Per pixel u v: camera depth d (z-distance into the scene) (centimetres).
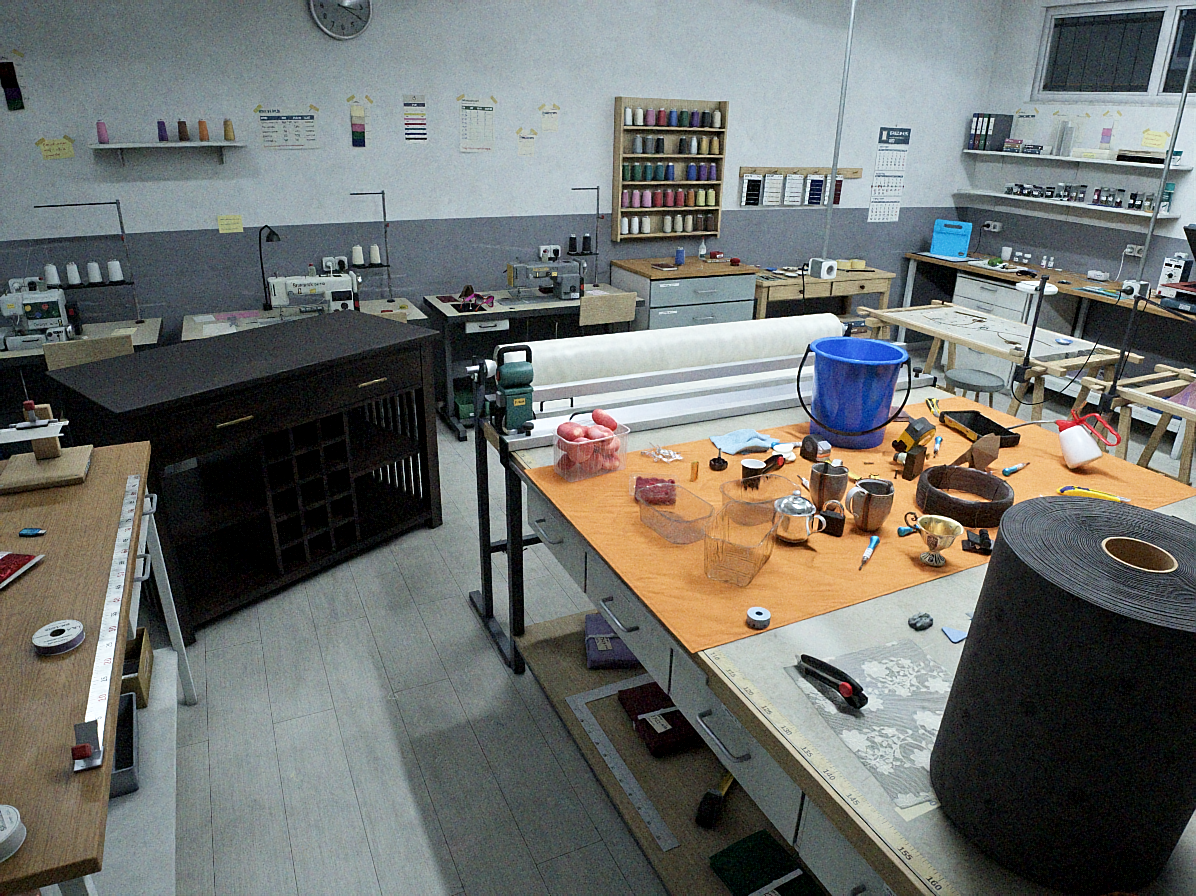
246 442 285.1
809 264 317.9
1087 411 533.6
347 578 319.4
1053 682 85.9
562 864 197.8
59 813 99.7
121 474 196.7
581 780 224.1
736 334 289.0
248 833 202.9
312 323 337.7
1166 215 481.1
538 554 341.1
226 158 398.3
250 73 388.7
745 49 500.8
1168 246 499.0
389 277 443.9
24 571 153.5
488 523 276.7
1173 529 96.6
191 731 236.5
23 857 93.1
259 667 265.9
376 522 342.9
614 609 173.3
